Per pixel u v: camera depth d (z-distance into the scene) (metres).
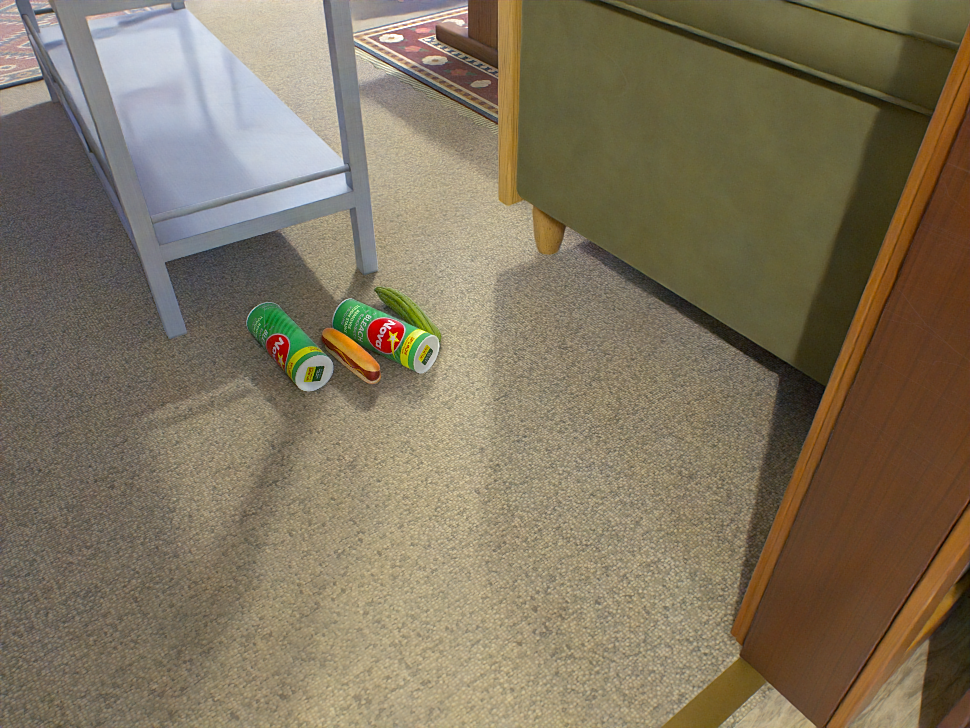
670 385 1.265
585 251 1.560
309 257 1.544
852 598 0.729
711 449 1.160
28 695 0.880
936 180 0.526
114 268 1.516
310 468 1.132
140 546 1.031
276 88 2.179
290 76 2.245
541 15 1.220
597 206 1.297
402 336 1.259
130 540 1.038
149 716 0.862
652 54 1.077
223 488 1.104
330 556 1.019
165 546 1.031
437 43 2.428
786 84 0.934
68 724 0.855
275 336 1.263
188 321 1.391
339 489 1.103
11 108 2.078
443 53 2.363
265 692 0.882
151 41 1.944
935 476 0.604
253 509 1.076
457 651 0.919
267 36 2.495
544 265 1.523
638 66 1.105
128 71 1.796
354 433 1.185
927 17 0.787
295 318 1.397
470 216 1.662
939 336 0.555
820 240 0.984
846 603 0.738
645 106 1.125
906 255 0.564
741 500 1.088
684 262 1.189
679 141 1.101
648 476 1.121
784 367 1.298
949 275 0.532
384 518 1.065
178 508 1.078
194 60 1.848
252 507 1.079
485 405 1.230
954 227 0.516
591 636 0.934
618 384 1.267
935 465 0.600
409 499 1.089
